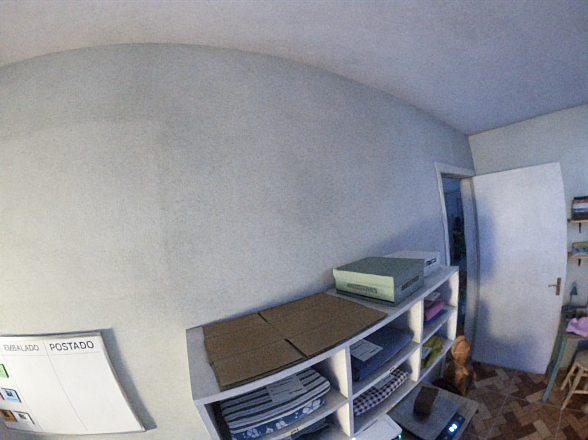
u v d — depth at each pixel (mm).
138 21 390
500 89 902
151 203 510
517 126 1373
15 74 230
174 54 542
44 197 342
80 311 374
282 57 750
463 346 1024
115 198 459
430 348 686
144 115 502
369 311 515
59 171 369
